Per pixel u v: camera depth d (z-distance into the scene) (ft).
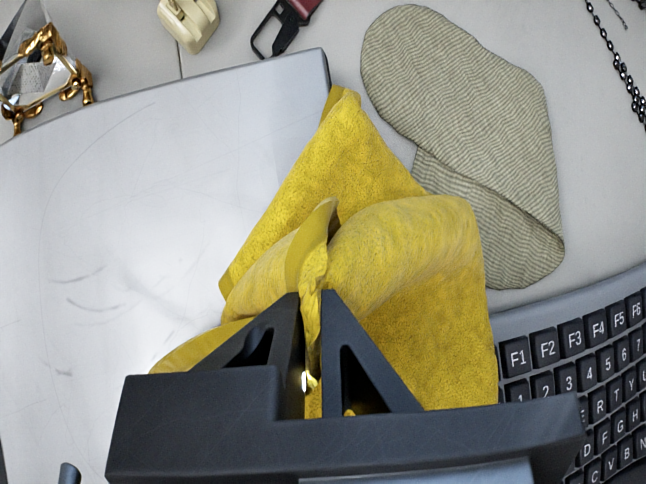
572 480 0.813
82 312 0.728
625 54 0.995
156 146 0.762
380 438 0.243
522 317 0.842
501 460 0.237
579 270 0.926
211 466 0.242
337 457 0.240
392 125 0.922
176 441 0.252
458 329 0.806
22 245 0.730
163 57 0.912
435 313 0.786
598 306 0.856
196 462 0.244
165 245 0.747
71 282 0.731
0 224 0.730
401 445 0.240
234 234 0.756
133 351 0.727
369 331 0.732
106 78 0.900
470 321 0.813
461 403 0.773
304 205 0.718
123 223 0.746
